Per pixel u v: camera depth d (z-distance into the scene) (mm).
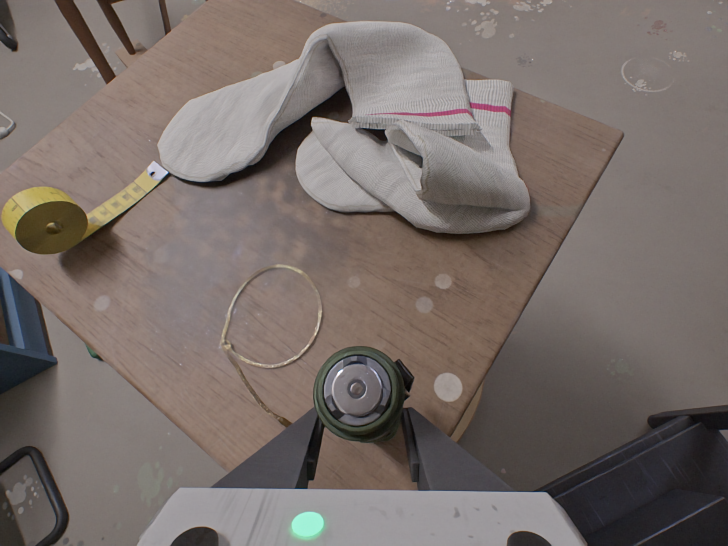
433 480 93
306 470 107
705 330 858
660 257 931
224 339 261
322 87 312
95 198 316
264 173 312
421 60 327
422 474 102
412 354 247
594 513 618
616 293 905
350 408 105
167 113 347
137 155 331
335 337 255
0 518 819
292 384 246
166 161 313
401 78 320
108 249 296
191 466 830
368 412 105
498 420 819
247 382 248
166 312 271
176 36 388
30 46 1434
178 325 267
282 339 258
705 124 1070
